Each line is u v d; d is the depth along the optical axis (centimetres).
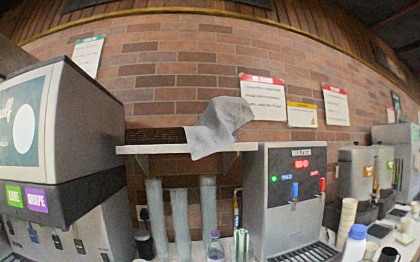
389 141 93.1
